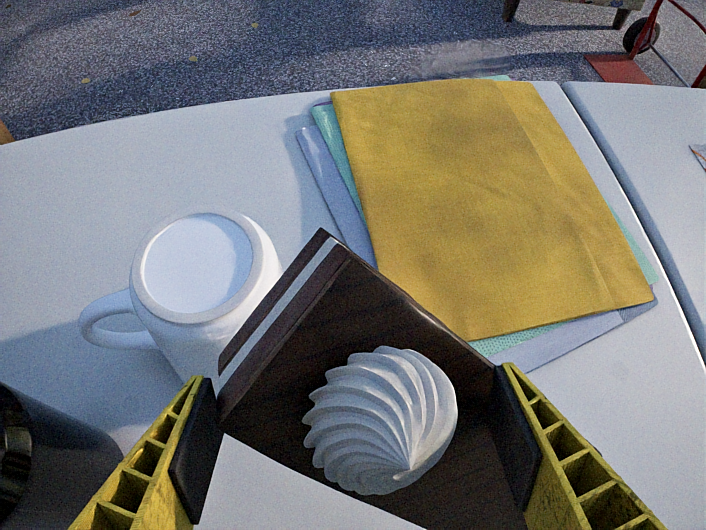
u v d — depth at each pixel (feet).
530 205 1.057
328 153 1.130
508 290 0.941
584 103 1.315
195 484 0.311
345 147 1.122
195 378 0.370
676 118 1.327
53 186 1.075
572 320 0.924
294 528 0.725
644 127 1.283
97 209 1.042
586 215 1.065
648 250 1.044
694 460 0.783
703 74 4.440
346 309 0.337
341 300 0.334
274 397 0.339
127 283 0.946
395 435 0.279
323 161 1.117
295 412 0.347
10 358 0.841
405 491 0.395
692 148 1.252
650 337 0.925
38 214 1.030
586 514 0.244
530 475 0.286
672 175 1.185
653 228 1.086
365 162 1.098
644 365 0.892
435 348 0.363
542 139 1.194
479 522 0.432
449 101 1.229
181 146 1.149
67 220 1.023
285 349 0.333
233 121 1.199
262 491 0.755
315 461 0.315
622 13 5.788
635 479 0.769
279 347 0.333
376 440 0.281
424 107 1.210
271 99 1.247
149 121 1.196
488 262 0.973
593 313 0.925
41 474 0.467
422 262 0.966
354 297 0.336
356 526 0.731
